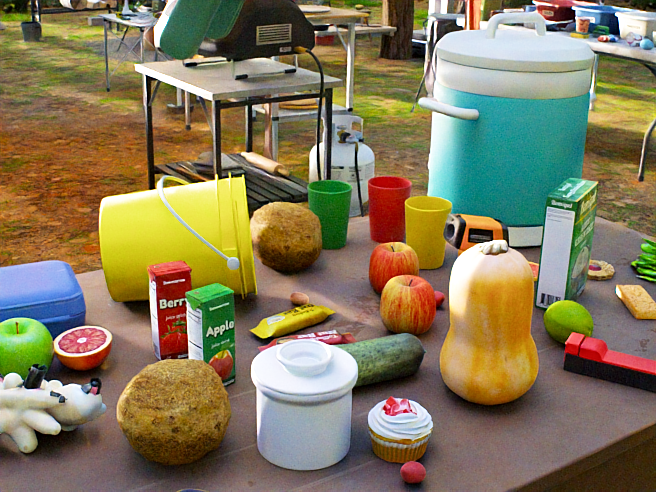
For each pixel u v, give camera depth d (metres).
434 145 1.519
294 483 0.857
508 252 0.952
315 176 4.174
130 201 1.193
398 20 8.649
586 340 1.072
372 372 1.016
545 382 1.051
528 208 1.442
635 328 1.192
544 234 1.209
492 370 0.960
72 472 0.862
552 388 1.038
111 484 0.847
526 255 1.446
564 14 5.493
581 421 0.969
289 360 0.896
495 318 0.938
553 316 1.130
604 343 1.072
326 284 1.320
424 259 1.374
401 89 7.283
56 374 1.047
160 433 0.838
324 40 9.644
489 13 5.610
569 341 1.067
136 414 0.843
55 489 0.835
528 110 1.384
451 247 1.474
